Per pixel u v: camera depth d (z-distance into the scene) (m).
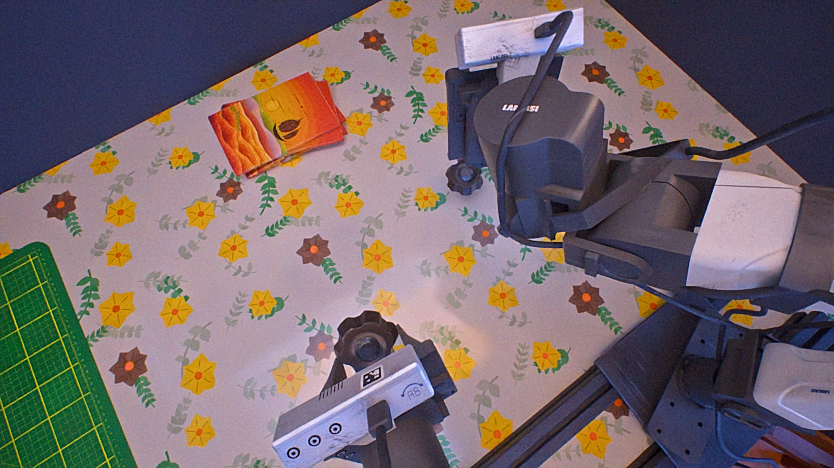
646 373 0.493
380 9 0.747
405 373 0.200
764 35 0.570
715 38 0.628
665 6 0.666
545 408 0.509
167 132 0.656
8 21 0.451
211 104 0.674
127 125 0.649
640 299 0.569
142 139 0.651
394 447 0.240
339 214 0.610
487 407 0.521
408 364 0.202
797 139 0.610
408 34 0.728
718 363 0.413
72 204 0.612
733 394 0.364
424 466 0.234
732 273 0.192
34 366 0.532
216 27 0.604
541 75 0.202
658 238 0.207
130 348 0.542
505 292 0.571
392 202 0.617
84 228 0.599
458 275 0.579
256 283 0.573
